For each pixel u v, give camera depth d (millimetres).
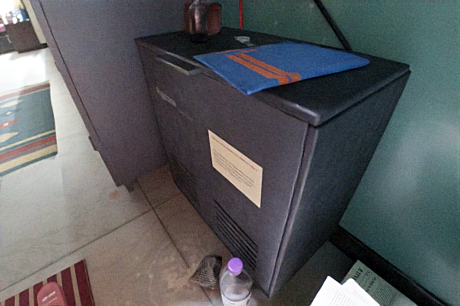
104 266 680
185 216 842
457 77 331
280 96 236
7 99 1823
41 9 470
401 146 450
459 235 416
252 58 345
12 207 860
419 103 392
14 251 703
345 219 662
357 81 274
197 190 654
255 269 534
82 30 546
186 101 445
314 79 279
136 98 735
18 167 1068
